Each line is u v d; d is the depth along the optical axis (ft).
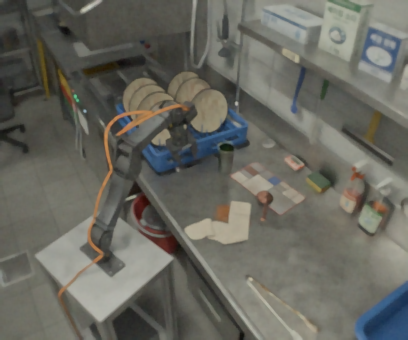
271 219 4.887
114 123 6.538
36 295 7.026
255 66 6.085
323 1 4.410
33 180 9.579
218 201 5.126
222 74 6.942
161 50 8.439
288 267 4.315
